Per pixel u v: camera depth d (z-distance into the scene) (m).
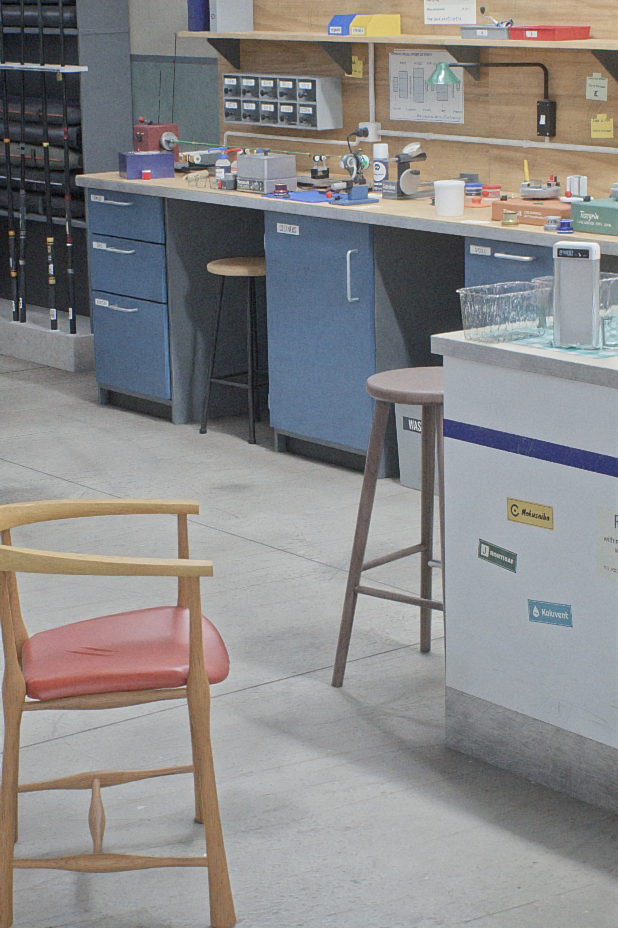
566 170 7.388
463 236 7.484
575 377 4.398
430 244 7.401
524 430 4.581
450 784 4.716
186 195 7.969
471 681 4.842
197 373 8.388
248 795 4.681
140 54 9.320
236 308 8.448
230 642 5.719
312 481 7.429
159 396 8.381
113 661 4.120
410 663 5.519
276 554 6.542
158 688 3.997
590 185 7.310
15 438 8.195
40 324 9.781
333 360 7.491
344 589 6.169
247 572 6.360
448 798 4.639
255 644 5.698
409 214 7.055
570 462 4.481
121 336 8.528
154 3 9.180
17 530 6.882
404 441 7.277
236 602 6.069
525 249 6.658
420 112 7.927
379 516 6.952
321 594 6.126
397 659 5.552
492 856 4.339
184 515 4.372
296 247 7.558
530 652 4.673
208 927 4.052
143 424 8.388
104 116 9.347
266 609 5.998
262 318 8.530
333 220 7.374
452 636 4.870
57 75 9.218
